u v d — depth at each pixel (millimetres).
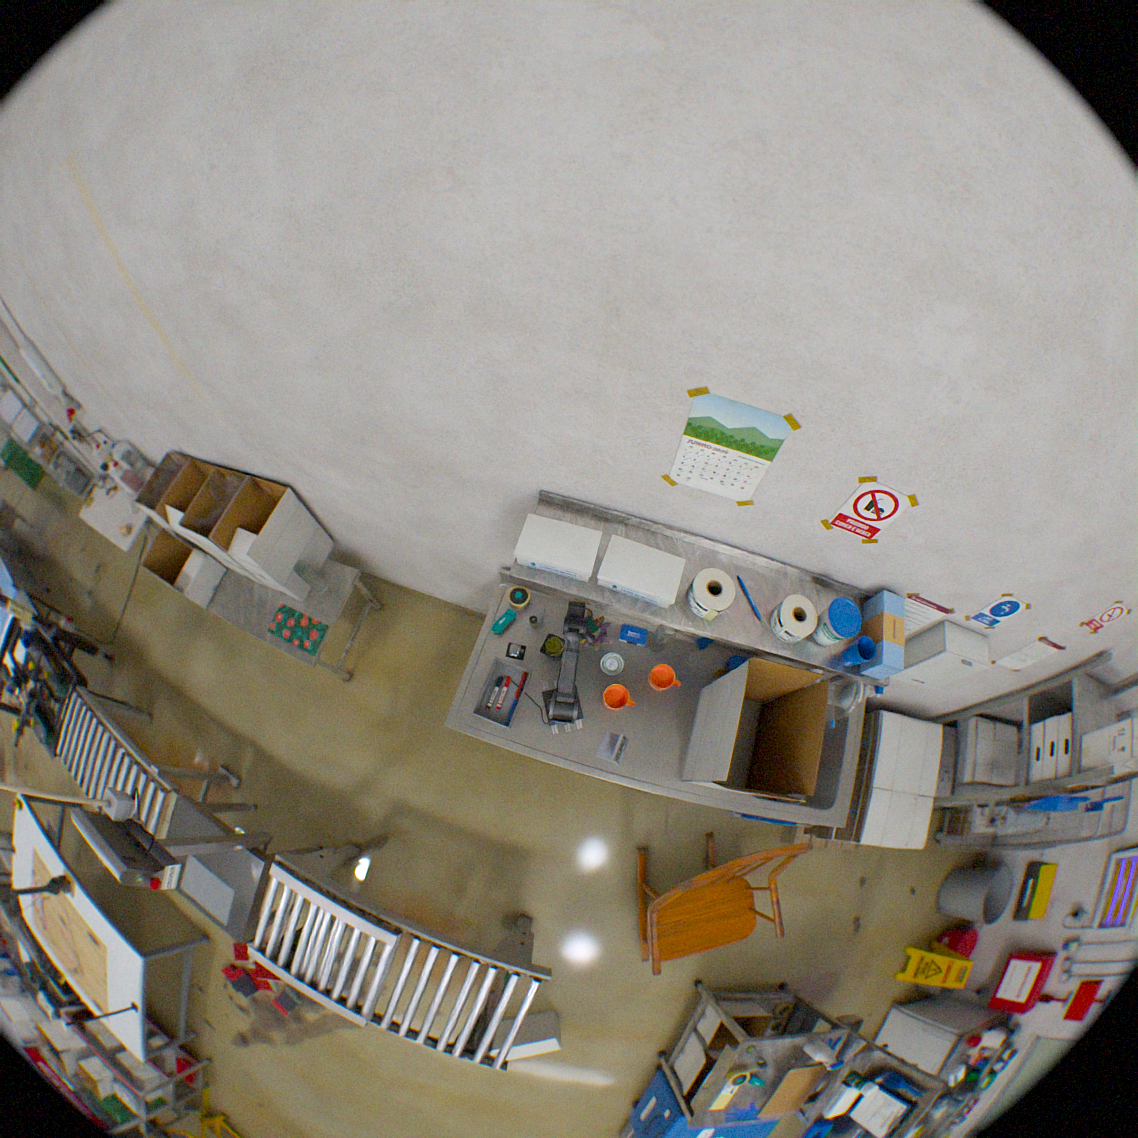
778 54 210
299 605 2185
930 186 263
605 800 2198
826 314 536
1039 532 599
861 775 1642
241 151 459
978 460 584
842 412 681
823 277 484
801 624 1046
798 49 189
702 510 1107
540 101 379
